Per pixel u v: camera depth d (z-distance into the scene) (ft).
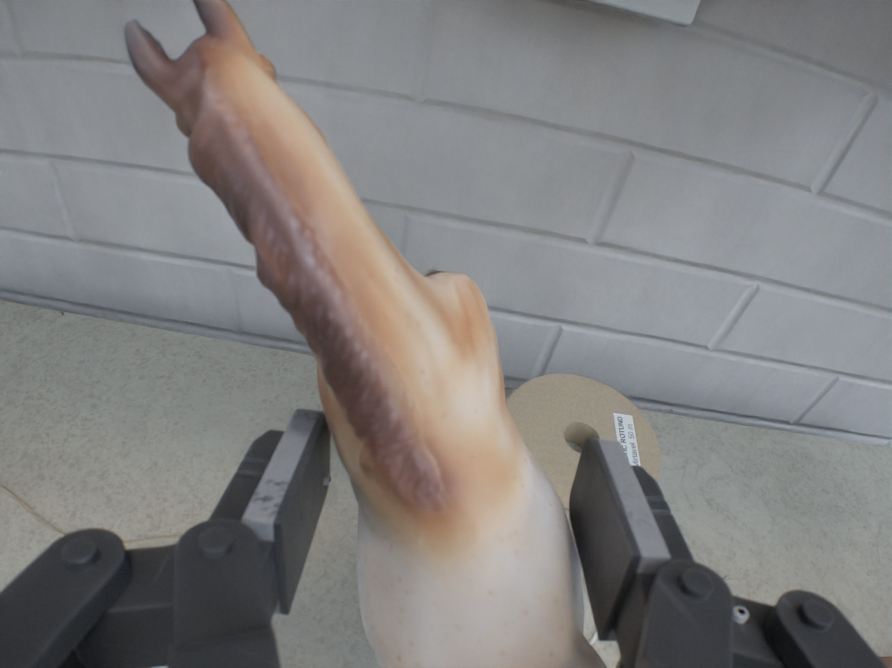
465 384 0.328
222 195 0.254
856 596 1.071
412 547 0.330
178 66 0.261
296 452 0.330
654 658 0.217
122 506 0.975
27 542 0.887
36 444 1.021
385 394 0.283
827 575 1.101
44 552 0.226
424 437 0.305
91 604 0.211
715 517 1.170
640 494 0.328
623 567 0.290
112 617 0.225
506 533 0.336
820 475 1.298
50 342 1.200
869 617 1.038
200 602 0.219
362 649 0.883
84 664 0.238
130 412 1.116
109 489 0.992
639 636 0.267
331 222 0.261
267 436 0.363
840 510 1.230
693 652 0.221
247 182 0.241
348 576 0.967
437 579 0.325
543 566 0.341
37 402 1.087
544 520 0.359
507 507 0.341
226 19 0.263
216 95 0.242
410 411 0.293
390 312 0.288
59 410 1.085
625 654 0.280
